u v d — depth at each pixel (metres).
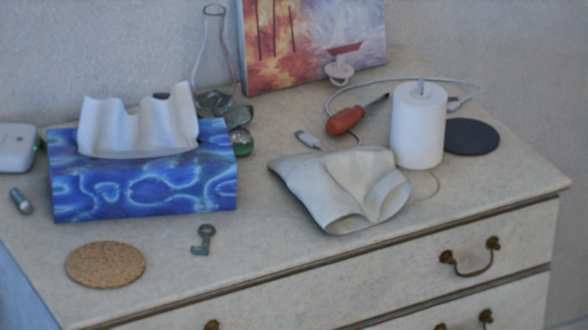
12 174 2.334
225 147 2.271
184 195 2.250
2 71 2.391
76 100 2.477
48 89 2.444
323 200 2.240
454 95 2.559
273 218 2.265
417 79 2.596
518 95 2.916
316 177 2.270
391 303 2.322
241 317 2.197
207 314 2.165
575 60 2.941
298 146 2.421
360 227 2.252
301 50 2.546
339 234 2.235
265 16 2.497
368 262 2.260
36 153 2.381
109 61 2.471
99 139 2.252
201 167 2.231
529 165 2.399
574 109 3.002
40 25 2.384
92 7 2.411
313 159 2.301
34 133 2.371
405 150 2.367
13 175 2.332
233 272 2.160
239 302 2.182
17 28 2.368
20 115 2.443
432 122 2.341
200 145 2.273
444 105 2.344
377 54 2.615
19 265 2.163
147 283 2.134
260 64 2.520
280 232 2.238
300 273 2.209
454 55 2.797
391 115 2.503
